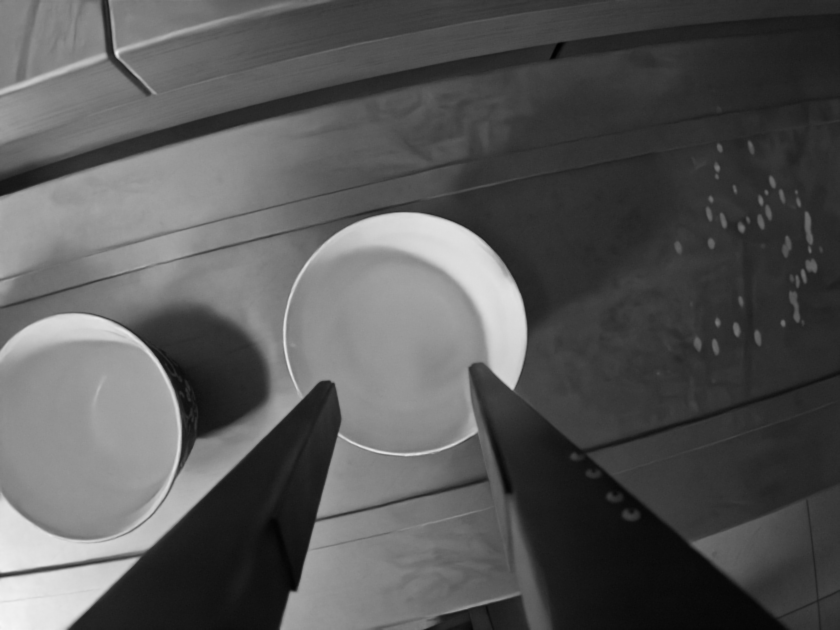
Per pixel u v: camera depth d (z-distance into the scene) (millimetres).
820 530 1097
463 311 232
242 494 95
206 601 67
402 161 248
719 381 248
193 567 75
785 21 309
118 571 233
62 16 191
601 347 247
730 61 256
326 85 281
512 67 252
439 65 296
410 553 240
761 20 304
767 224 252
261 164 246
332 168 247
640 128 249
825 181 254
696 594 57
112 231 243
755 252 251
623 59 254
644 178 251
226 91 260
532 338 246
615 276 249
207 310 242
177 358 241
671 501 245
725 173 253
